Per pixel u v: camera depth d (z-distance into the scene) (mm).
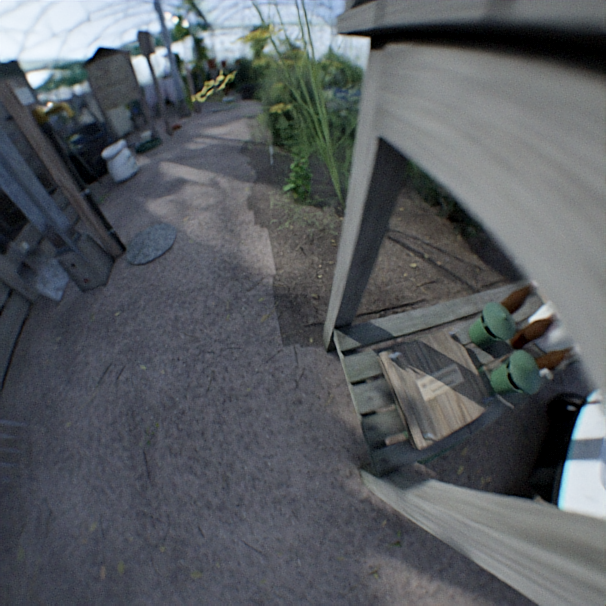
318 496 519
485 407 419
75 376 687
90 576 299
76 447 535
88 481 477
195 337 798
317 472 559
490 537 103
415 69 109
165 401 667
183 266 998
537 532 75
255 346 783
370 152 229
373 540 434
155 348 772
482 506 144
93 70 1346
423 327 594
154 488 505
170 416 640
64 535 352
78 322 830
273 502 509
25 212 528
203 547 418
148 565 359
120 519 428
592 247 50
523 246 85
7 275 707
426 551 392
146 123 3353
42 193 556
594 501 192
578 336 60
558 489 284
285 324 827
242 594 342
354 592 344
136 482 506
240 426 634
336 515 485
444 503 189
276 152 1701
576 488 244
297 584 366
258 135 2008
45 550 305
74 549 335
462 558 358
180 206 1291
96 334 799
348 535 448
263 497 517
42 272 840
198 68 3452
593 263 51
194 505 490
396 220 1161
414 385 465
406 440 437
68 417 592
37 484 424
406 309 852
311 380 716
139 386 689
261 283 932
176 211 1263
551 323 410
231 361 752
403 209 1221
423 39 88
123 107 2552
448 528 161
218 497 510
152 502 478
